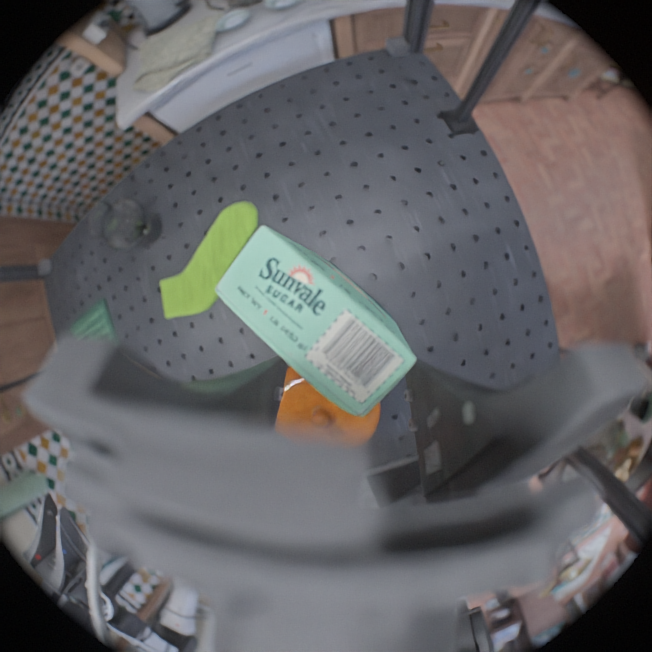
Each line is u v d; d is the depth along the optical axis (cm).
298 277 11.9
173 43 35.4
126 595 59.0
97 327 57.9
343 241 48.3
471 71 74.3
